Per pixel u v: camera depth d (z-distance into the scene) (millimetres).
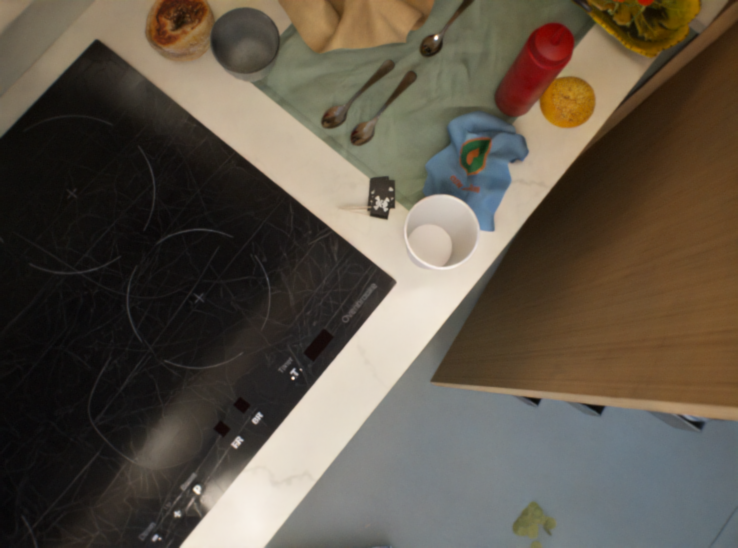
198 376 904
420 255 938
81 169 929
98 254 916
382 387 922
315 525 1778
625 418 1867
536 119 985
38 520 869
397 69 980
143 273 917
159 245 923
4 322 897
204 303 917
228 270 925
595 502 1833
